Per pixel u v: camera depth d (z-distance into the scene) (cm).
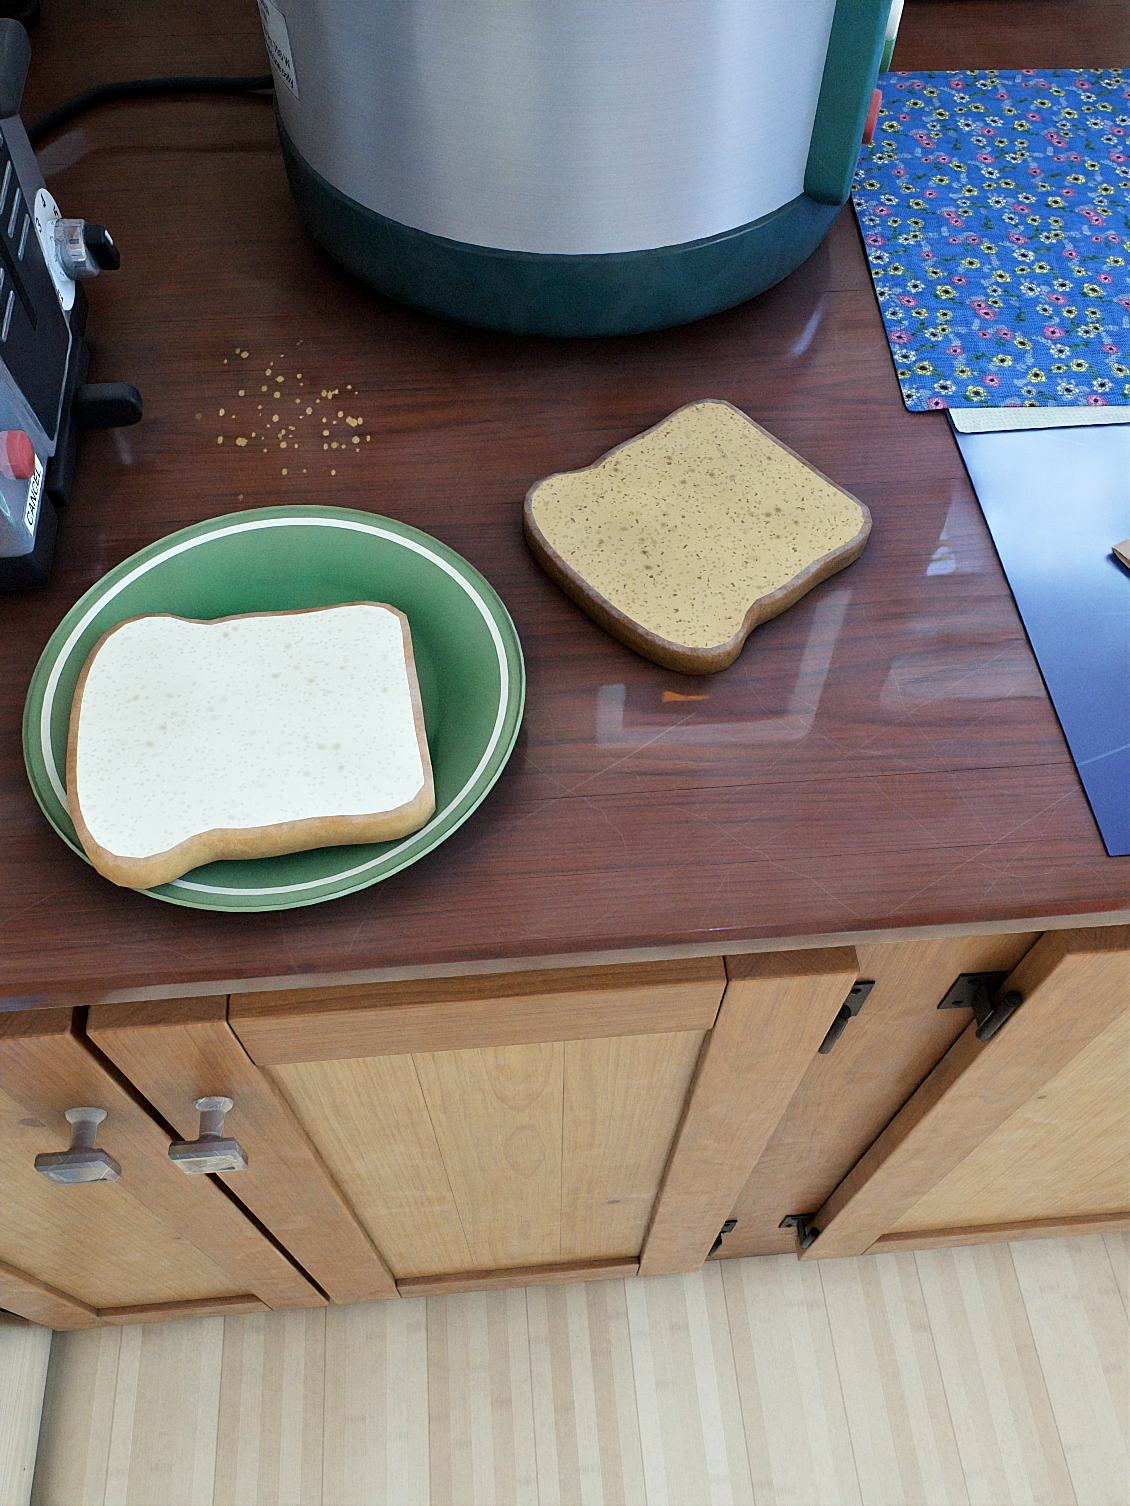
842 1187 93.2
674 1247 99.9
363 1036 53.2
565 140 45.1
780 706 44.4
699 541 47.0
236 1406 112.5
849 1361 115.2
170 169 62.1
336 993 51.1
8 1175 68.3
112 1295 99.3
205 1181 70.5
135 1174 68.0
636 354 54.9
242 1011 50.7
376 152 48.0
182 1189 71.5
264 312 56.1
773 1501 109.0
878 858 41.1
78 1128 57.5
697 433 50.3
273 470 50.6
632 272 49.8
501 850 41.1
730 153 47.2
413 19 42.7
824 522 47.6
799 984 52.5
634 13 41.5
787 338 55.6
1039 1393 114.0
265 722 40.4
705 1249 101.8
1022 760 43.3
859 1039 65.7
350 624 43.4
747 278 52.6
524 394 53.3
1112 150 63.7
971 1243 110.9
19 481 43.4
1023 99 66.3
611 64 42.9
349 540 46.5
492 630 44.0
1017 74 67.7
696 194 48.0
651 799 42.2
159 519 49.0
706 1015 54.8
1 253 43.0
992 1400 113.6
